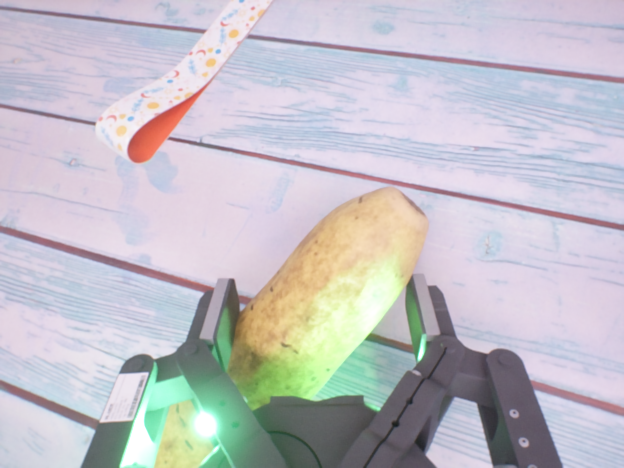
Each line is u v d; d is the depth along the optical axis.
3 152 0.352
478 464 0.225
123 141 0.297
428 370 0.149
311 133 0.303
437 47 0.305
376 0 0.327
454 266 0.257
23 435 0.276
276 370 0.186
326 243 0.173
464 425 0.231
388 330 0.253
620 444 0.216
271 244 0.283
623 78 0.273
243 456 0.121
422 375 0.147
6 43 0.391
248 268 0.281
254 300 0.201
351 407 0.141
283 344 0.182
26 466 0.269
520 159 0.269
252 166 0.304
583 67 0.280
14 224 0.328
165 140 0.324
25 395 0.284
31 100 0.363
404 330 0.252
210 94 0.330
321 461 0.127
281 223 0.287
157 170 0.318
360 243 0.167
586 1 0.294
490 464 0.224
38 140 0.348
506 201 0.263
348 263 0.168
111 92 0.349
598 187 0.255
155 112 0.305
